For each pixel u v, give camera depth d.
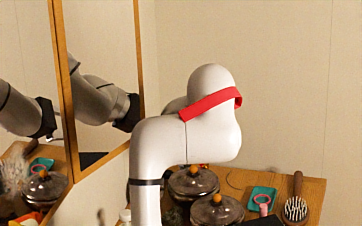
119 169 1.692
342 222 1.948
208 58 1.843
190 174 1.734
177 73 1.890
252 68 1.819
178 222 1.650
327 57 1.744
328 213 1.949
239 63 1.824
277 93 1.830
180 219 1.661
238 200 1.759
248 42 1.790
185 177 1.723
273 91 1.831
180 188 1.711
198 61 1.856
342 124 1.814
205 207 1.620
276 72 1.804
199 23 1.806
